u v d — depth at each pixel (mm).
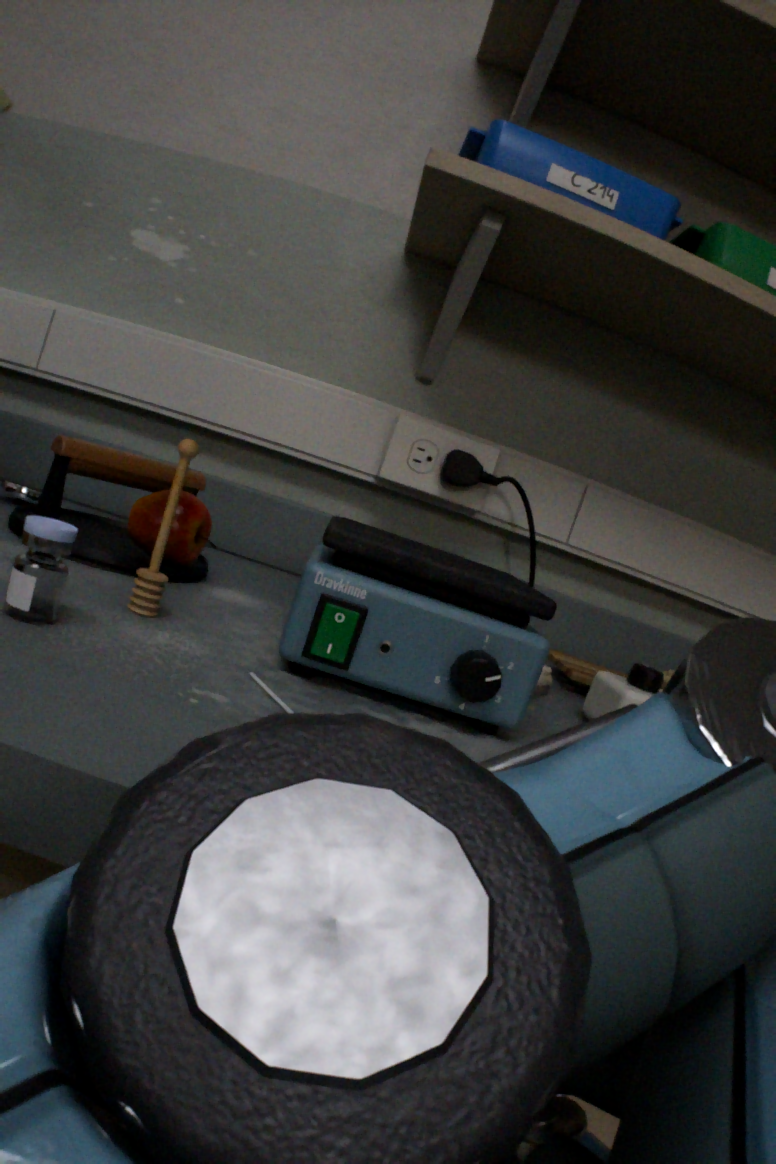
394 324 758
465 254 638
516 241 614
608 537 783
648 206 552
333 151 717
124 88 688
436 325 735
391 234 739
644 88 649
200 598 521
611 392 783
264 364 734
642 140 728
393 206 733
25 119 687
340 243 738
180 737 277
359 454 753
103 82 685
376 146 719
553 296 728
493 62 696
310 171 721
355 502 792
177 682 336
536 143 534
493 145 535
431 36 695
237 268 737
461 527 803
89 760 232
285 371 736
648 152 731
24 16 663
